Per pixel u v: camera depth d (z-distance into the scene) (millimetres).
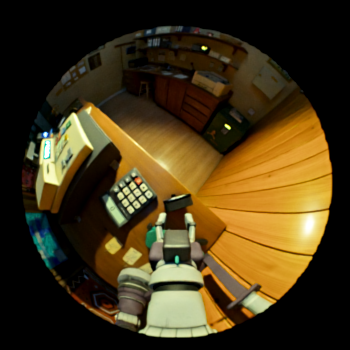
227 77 620
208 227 347
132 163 346
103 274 218
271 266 76
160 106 1472
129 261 271
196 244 86
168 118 1459
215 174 1170
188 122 1357
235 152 1035
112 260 255
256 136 692
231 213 406
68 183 174
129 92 1489
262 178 346
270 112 571
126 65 762
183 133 1439
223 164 1163
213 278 188
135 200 308
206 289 159
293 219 100
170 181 357
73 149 163
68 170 155
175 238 70
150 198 318
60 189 143
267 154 393
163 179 354
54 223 582
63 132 151
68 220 195
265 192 281
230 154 1185
